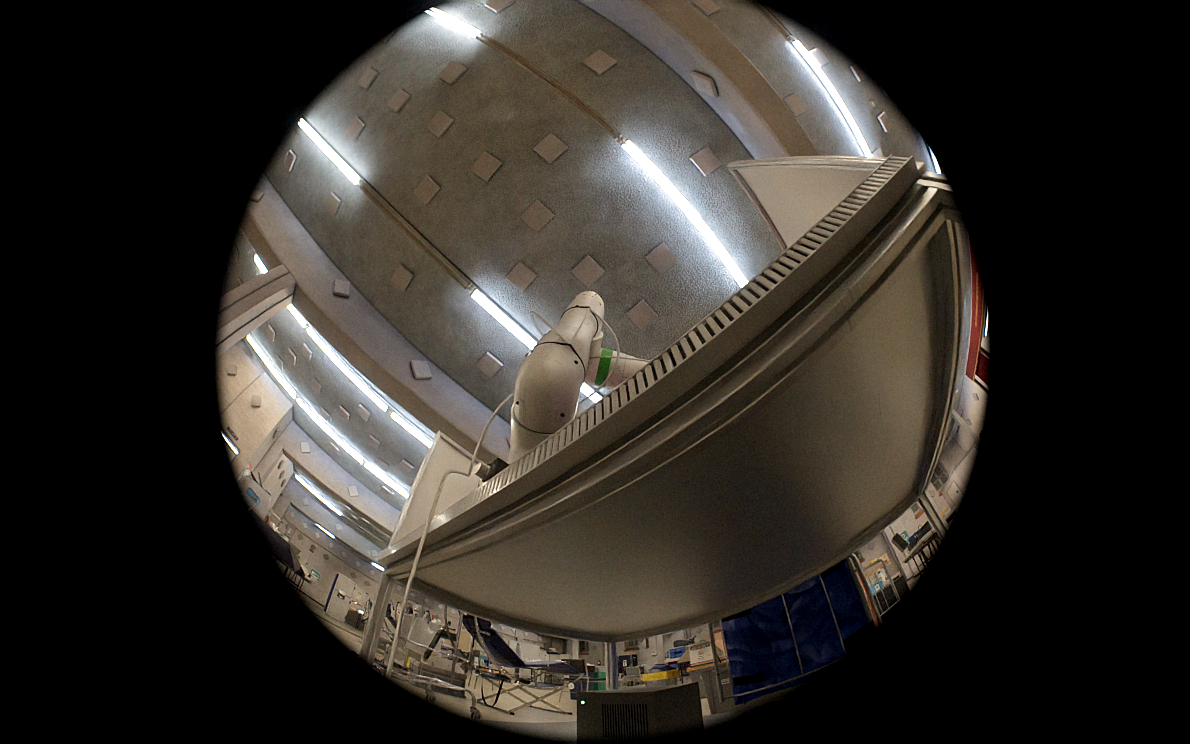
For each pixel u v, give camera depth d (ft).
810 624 2.442
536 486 1.321
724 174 9.896
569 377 1.834
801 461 1.399
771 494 1.531
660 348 13.585
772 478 1.446
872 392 1.191
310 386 14.454
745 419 1.003
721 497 1.489
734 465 1.356
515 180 9.998
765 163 2.088
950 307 0.802
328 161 8.017
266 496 3.251
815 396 1.172
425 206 10.133
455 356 13.569
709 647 7.406
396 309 12.269
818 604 2.623
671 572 2.041
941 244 0.694
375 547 27.103
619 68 7.704
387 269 11.288
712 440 1.043
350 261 10.841
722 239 11.238
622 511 1.501
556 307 12.587
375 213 9.921
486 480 1.642
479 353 13.523
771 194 2.608
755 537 1.831
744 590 2.722
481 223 10.744
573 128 9.065
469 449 13.275
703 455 1.304
